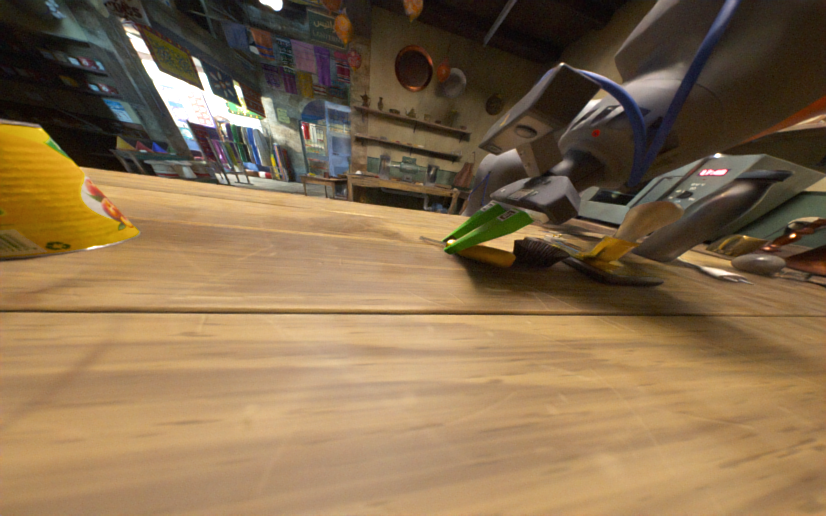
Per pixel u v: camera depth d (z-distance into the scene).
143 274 0.115
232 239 0.177
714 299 0.226
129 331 0.081
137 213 0.199
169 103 4.543
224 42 3.563
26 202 0.105
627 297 0.193
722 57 0.097
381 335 0.099
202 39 3.137
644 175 0.137
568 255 0.222
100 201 0.132
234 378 0.070
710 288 0.264
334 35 2.050
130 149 2.405
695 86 0.102
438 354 0.094
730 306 0.213
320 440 0.058
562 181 0.138
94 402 0.058
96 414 0.056
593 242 0.465
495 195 0.221
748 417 0.088
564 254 0.235
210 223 0.204
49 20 2.080
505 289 0.168
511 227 0.161
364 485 0.051
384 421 0.065
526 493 0.055
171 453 0.051
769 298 0.263
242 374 0.072
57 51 2.148
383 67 2.125
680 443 0.073
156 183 0.335
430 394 0.076
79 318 0.082
